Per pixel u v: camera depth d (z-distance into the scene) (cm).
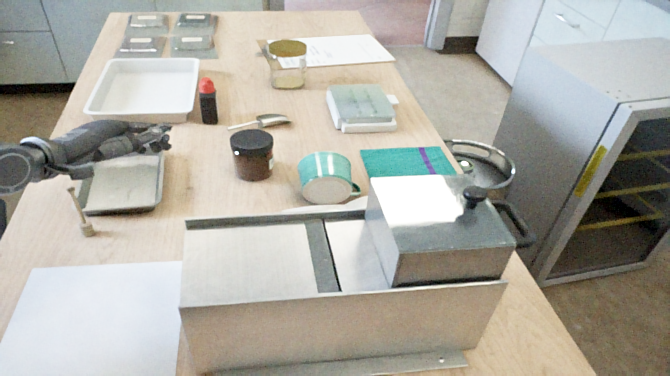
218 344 60.0
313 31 161.0
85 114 115.2
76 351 66.3
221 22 164.7
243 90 127.2
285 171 100.2
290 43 124.3
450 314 61.7
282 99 124.1
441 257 54.9
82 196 89.6
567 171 155.8
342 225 66.8
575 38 250.9
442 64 346.9
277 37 156.0
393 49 365.2
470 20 355.3
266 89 128.0
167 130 81.6
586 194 151.2
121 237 83.8
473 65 347.3
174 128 111.7
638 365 162.8
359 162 103.5
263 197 93.4
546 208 168.1
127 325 69.8
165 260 80.0
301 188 88.7
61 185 94.3
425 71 337.0
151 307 72.4
